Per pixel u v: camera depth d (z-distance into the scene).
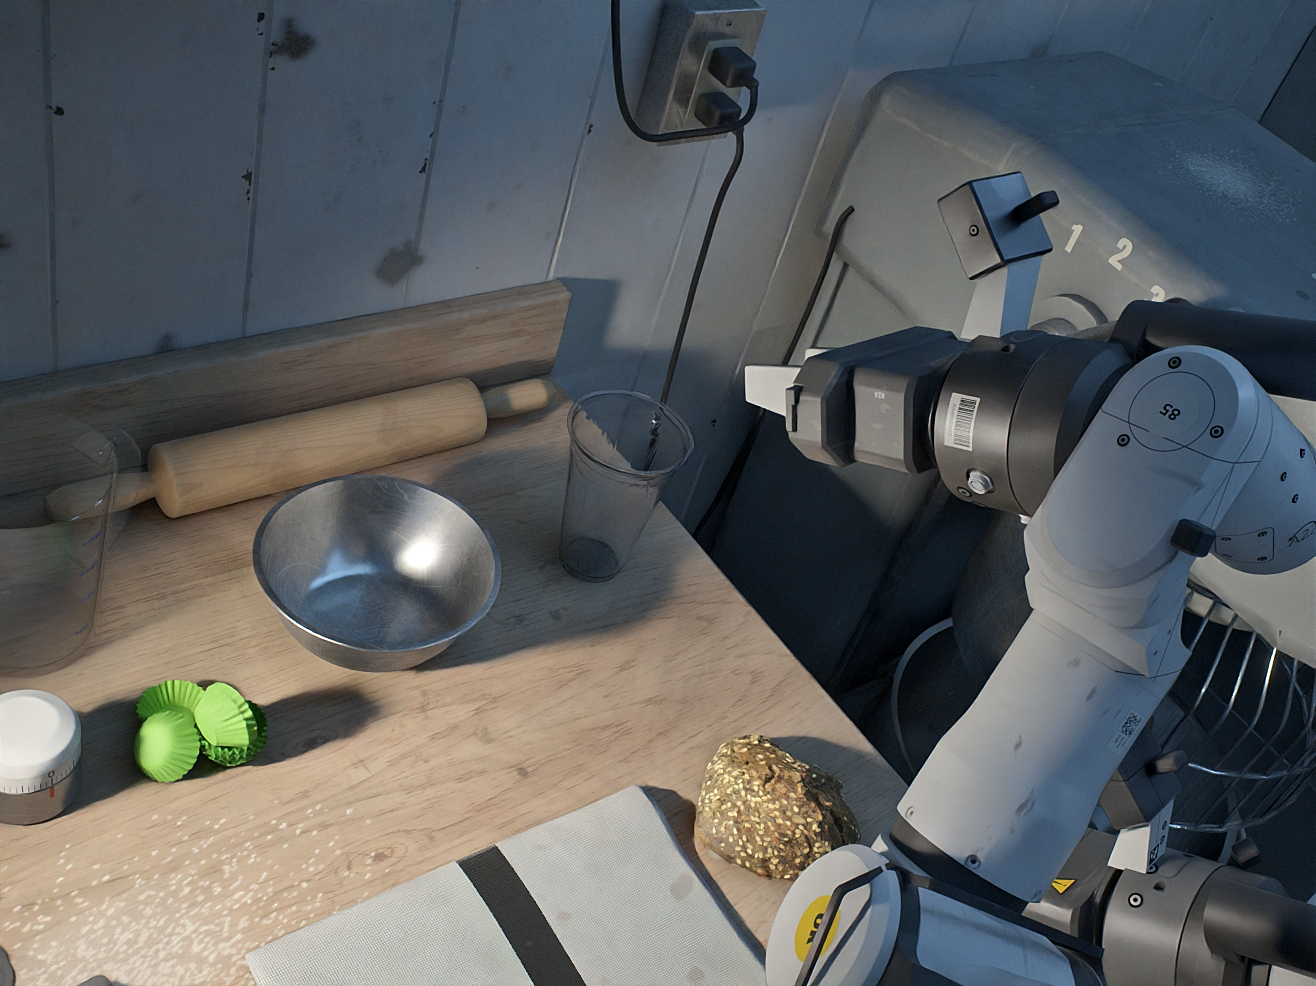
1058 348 0.661
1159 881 0.777
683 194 1.294
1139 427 0.594
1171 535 0.571
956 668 1.689
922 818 0.618
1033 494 0.657
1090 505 0.596
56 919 0.825
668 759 1.020
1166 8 1.545
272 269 1.080
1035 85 1.302
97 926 0.827
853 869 0.590
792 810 0.964
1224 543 0.630
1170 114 1.291
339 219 1.085
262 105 0.981
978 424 0.666
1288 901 0.714
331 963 0.843
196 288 1.052
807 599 1.573
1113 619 0.588
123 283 1.012
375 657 0.956
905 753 1.449
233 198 1.017
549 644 1.072
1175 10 1.557
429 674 1.023
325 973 0.837
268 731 0.954
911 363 0.719
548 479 1.206
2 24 0.842
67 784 0.860
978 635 1.343
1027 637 0.625
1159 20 1.553
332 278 1.121
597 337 1.361
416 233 1.143
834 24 1.257
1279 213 1.198
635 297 1.353
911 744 1.739
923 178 1.255
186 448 1.049
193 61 0.928
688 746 1.033
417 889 0.894
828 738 1.072
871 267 1.330
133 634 0.984
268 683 0.982
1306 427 1.028
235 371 1.090
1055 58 1.387
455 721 0.998
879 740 1.517
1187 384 0.588
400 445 1.141
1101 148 1.198
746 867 0.958
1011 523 1.311
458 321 1.195
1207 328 0.636
